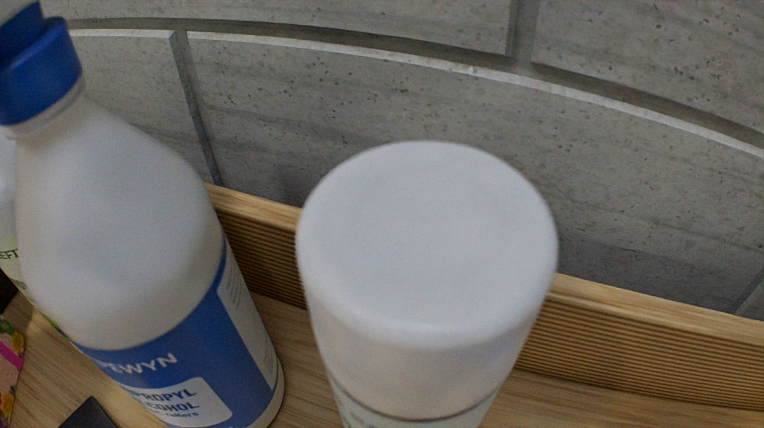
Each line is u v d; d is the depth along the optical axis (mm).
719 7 150
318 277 107
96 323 142
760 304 253
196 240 161
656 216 246
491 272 105
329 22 236
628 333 223
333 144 302
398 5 216
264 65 274
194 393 195
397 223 117
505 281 103
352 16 229
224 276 185
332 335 113
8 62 99
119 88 335
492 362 110
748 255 233
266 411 256
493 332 98
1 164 178
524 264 106
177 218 155
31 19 101
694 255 253
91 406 267
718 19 154
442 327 97
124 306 142
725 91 176
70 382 284
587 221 270
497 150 260
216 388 203
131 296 142
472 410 138
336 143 300
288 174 338
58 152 123
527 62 219
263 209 269
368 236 114
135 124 360
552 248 109
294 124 301
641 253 271
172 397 191
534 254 108
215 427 227
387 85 255
